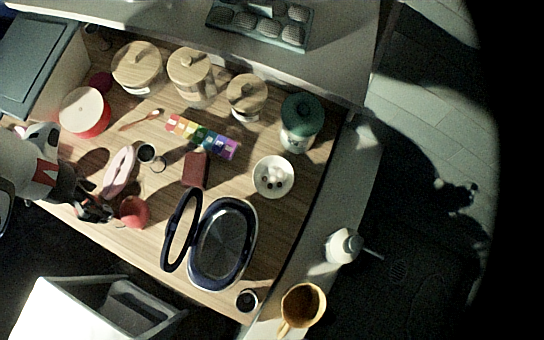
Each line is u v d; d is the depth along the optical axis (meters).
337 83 0.324
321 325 1.055
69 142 0.986
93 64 1.030
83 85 1.022
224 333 1.481
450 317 0.778
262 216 0.746
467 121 0.371
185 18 0.416
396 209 0.981
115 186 0.881
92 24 0.958
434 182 0.636
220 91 0.861
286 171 0.742
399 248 1.022
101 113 0.901
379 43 0.417
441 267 0.896
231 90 0.745
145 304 1.517
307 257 0.714
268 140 0.785
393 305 0.965
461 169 0.490
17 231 2.052
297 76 0.344
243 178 0.785
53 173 0.548
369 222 1.110
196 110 0.872
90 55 1.044
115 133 0.939
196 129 0.833
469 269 0.785
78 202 0.611
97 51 1.039
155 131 0.899
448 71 0.333
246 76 0.740
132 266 1.743
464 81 0.313
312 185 0.718
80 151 0.965
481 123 0.336
